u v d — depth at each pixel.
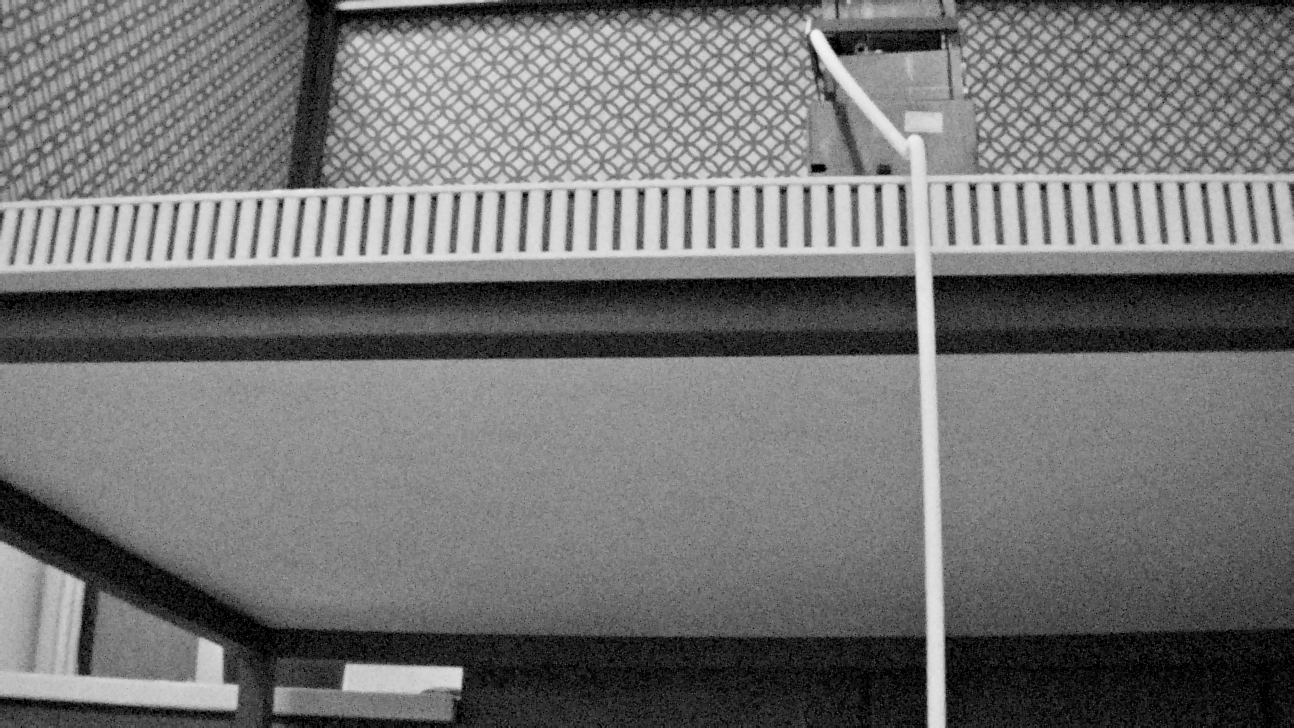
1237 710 2.011
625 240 0.801
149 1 1.799
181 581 1.768
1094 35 2.294
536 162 2.325
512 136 2.345
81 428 1.184
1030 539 1.438
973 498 1.297
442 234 0.815
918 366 0.986
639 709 2.119
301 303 0.855
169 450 1.234
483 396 1.071
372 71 2.415
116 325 0.864
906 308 0.813
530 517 1.403
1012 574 1.592
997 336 0.814
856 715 2.075
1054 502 1.305
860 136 0.856
